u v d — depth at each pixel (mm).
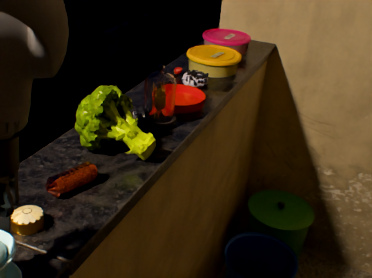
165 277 1260
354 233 1976
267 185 2047
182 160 1145
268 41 1777
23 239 746
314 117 1831
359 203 1910
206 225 1552
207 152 1339
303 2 1671
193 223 1391
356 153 1826
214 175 1484
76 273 779
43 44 503
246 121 1730
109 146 1016
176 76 1409
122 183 896
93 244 763
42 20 477
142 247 1037
